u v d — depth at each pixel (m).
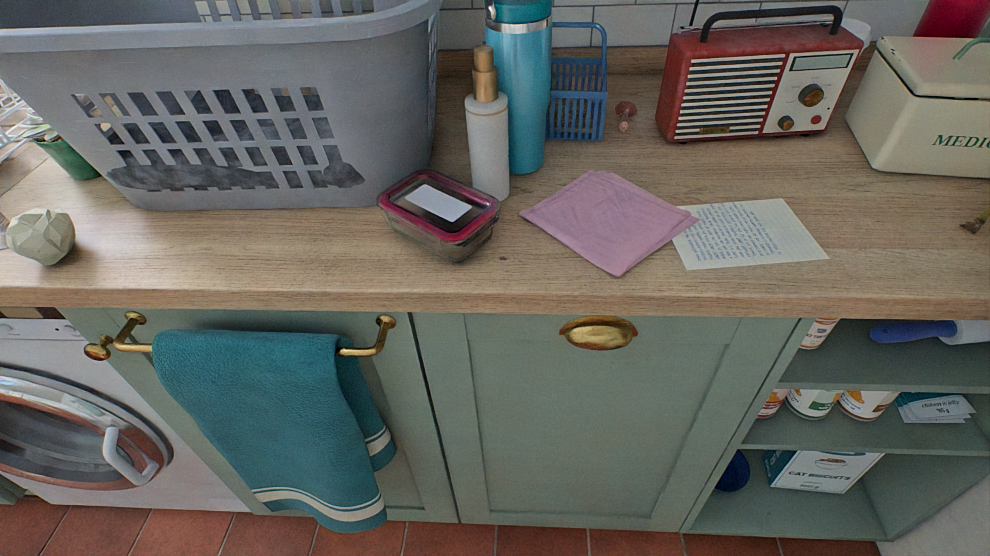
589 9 0.954
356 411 0.796
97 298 0.664
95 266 0.679
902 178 0.746
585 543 1.261
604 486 1.041
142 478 1.003
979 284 0.595
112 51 0.559
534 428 0.893
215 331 0.670
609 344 0.665
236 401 0.700
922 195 0.717
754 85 0.766
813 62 0.745
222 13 0.994
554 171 0.794
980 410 0.904
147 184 0.710
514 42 0.645
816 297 0.594
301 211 0.747
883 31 0.954
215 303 0.658
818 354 0.799
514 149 0.758
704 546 1.245
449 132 0.892
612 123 0.892
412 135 0.691
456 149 0.852
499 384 0.803
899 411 0.932
